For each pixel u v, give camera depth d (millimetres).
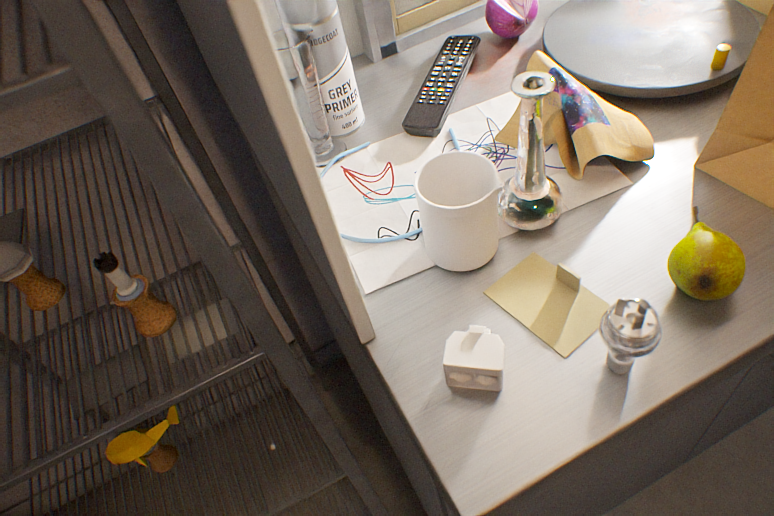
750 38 638
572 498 824
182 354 891
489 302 505
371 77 767
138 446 719
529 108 457
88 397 868
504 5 732
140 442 720
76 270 589
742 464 1218
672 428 818
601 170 584
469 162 508
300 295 1301
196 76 856
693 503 1186
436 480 419
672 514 1179
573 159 591
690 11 691
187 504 1358
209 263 394
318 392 1493
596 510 991
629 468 872
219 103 902
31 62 745
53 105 792
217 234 381
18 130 793
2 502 1307
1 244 516
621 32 686
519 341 476
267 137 405
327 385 1474
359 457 1364
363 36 779
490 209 478
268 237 1138
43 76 270
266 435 1439
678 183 559
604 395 435
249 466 1394
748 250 497
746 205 528
